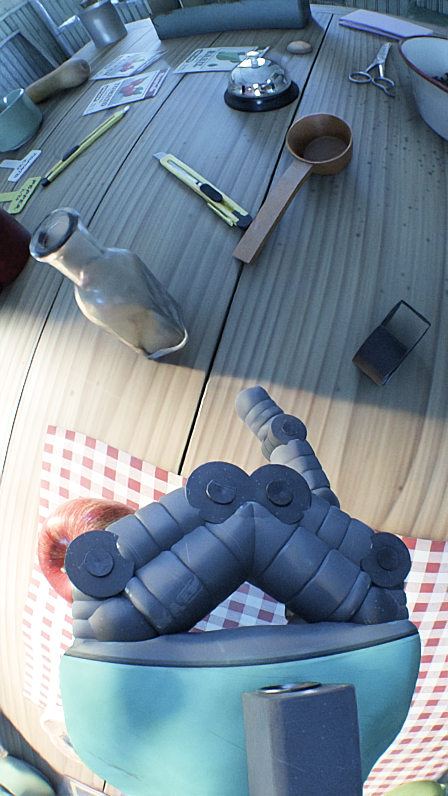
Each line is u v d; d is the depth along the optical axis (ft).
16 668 0.790
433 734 0.530
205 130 1.020
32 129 1.222
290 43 1.046
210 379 0.842
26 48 3.958
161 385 0.862
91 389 0.899
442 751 0.501
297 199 0.894
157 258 0.937
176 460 0.821
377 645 0.205
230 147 0.980
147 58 1.244
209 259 0.905
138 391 0.871
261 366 0.825
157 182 1.002
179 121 1.058
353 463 0.746
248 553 0.262
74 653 0.184
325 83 0.987
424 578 0.656
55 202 1.091
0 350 1.001
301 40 1.089
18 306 1.019
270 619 0.705
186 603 0.226
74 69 1.176
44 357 0.953
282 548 0.266
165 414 0.847
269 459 0.526
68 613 0.790
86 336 0.934
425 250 0.800
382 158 0.875
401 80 0.938
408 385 0.753
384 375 0.625
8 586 0.847
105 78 1.282
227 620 0.718
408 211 0.828
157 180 1.004
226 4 1.010
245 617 0.714
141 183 1.015
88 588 0.216
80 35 4.443
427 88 0.683
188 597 0.228
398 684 0.185
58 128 1.234
